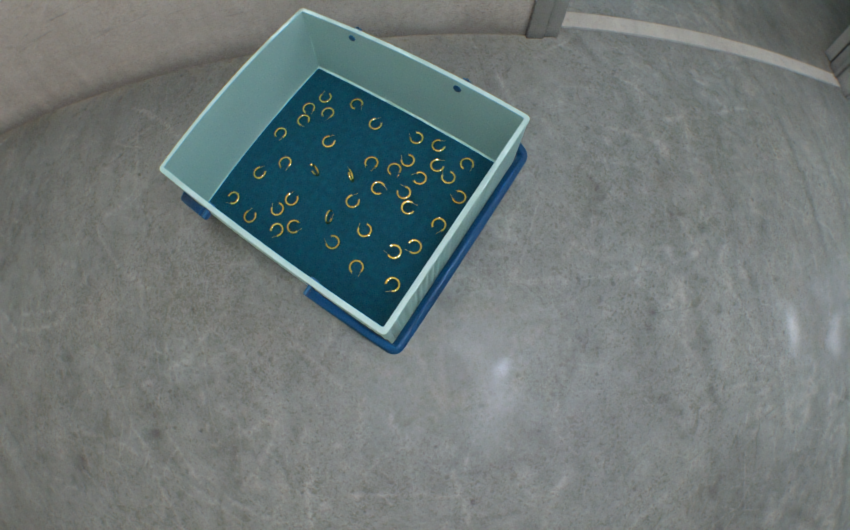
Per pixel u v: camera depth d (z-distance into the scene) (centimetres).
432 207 79.7
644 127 88.2
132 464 70.4
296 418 74.1
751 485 69.7
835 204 85.7
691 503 69.6
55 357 74.8
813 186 86.6
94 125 88.6
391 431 73.9
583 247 81.7
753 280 80.4
